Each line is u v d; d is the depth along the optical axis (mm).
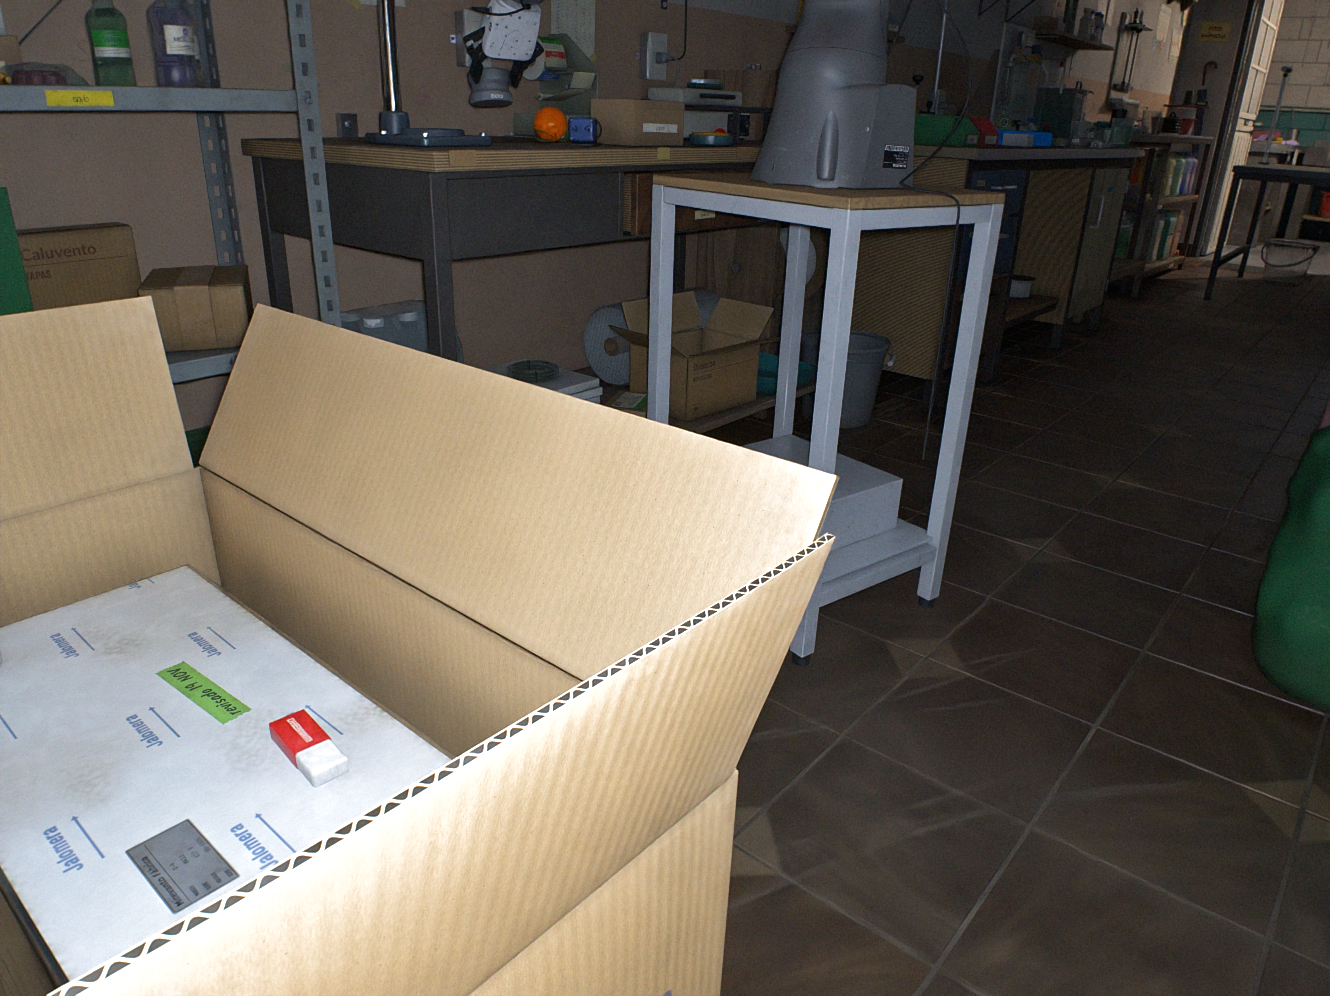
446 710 603
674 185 1505
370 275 1936
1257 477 2432
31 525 680
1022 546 1985
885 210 1270
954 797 1238
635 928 398
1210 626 1685
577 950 366
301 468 680
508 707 551
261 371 742
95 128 1463
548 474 540
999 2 3879
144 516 746
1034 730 1381
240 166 1662
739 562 455
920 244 2715
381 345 659
